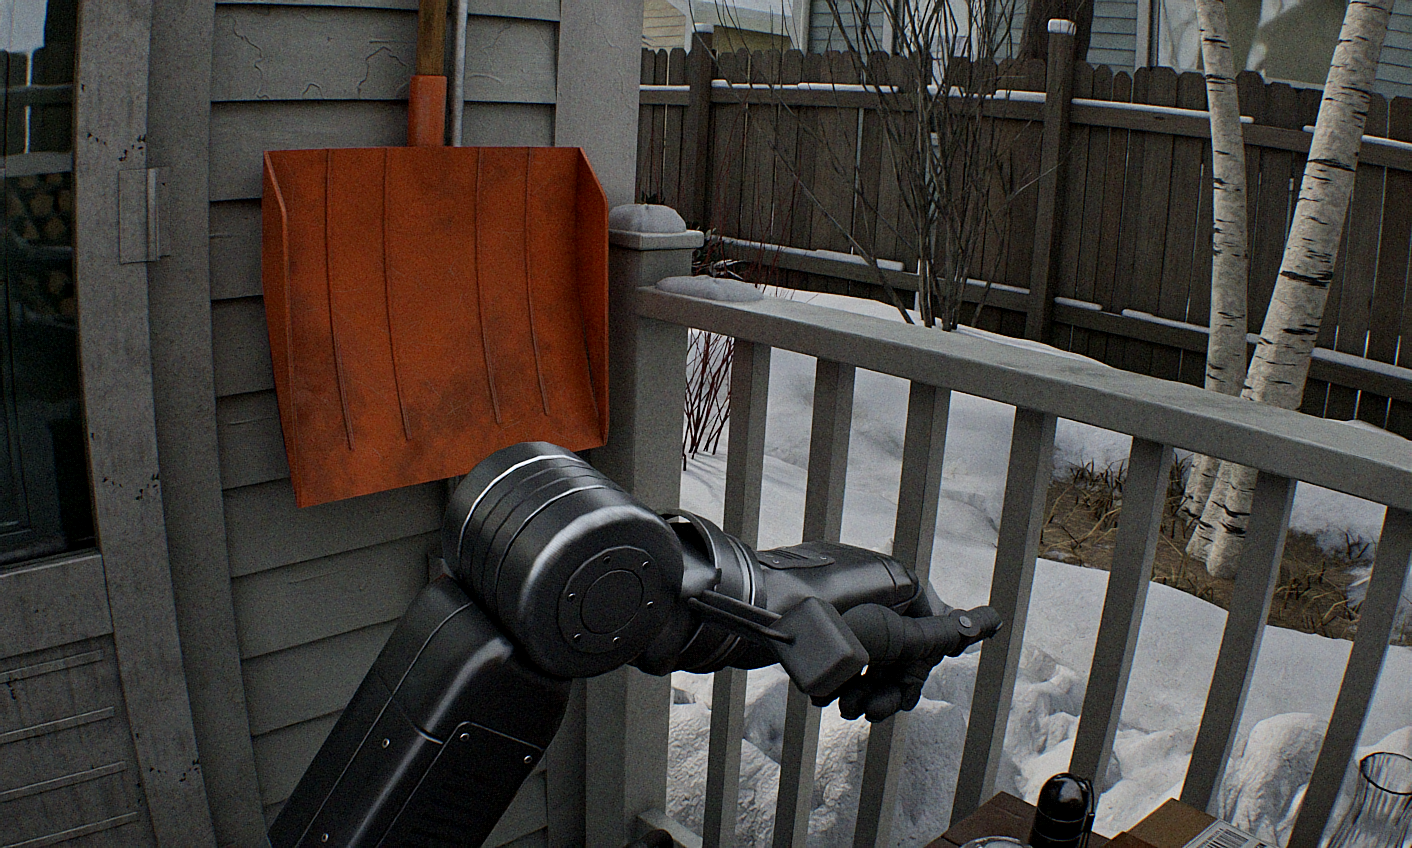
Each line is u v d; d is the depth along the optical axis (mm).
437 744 367
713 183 6678
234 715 1193
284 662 1261
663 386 1420
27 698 980
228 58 1037
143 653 1064
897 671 529
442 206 1210
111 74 903
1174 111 4498
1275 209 4278
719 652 436
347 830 367
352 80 1144
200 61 994
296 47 1090
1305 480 800
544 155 1287
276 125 1101
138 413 1011
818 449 1225
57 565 976
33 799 997
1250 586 884
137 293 982
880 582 487
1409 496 733
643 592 387
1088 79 4823
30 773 991
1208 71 3199
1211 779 930
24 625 958
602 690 1544
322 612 1279
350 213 1132
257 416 1170
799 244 6274
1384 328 3997
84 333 951
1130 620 978
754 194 6457
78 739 1030
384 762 371
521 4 1268
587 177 1316
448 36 1219
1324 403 4258
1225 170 3204
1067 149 4977
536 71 1312
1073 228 5032
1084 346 5095
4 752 965
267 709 1249
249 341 1140
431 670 376
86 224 926
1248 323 4468
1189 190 4564
